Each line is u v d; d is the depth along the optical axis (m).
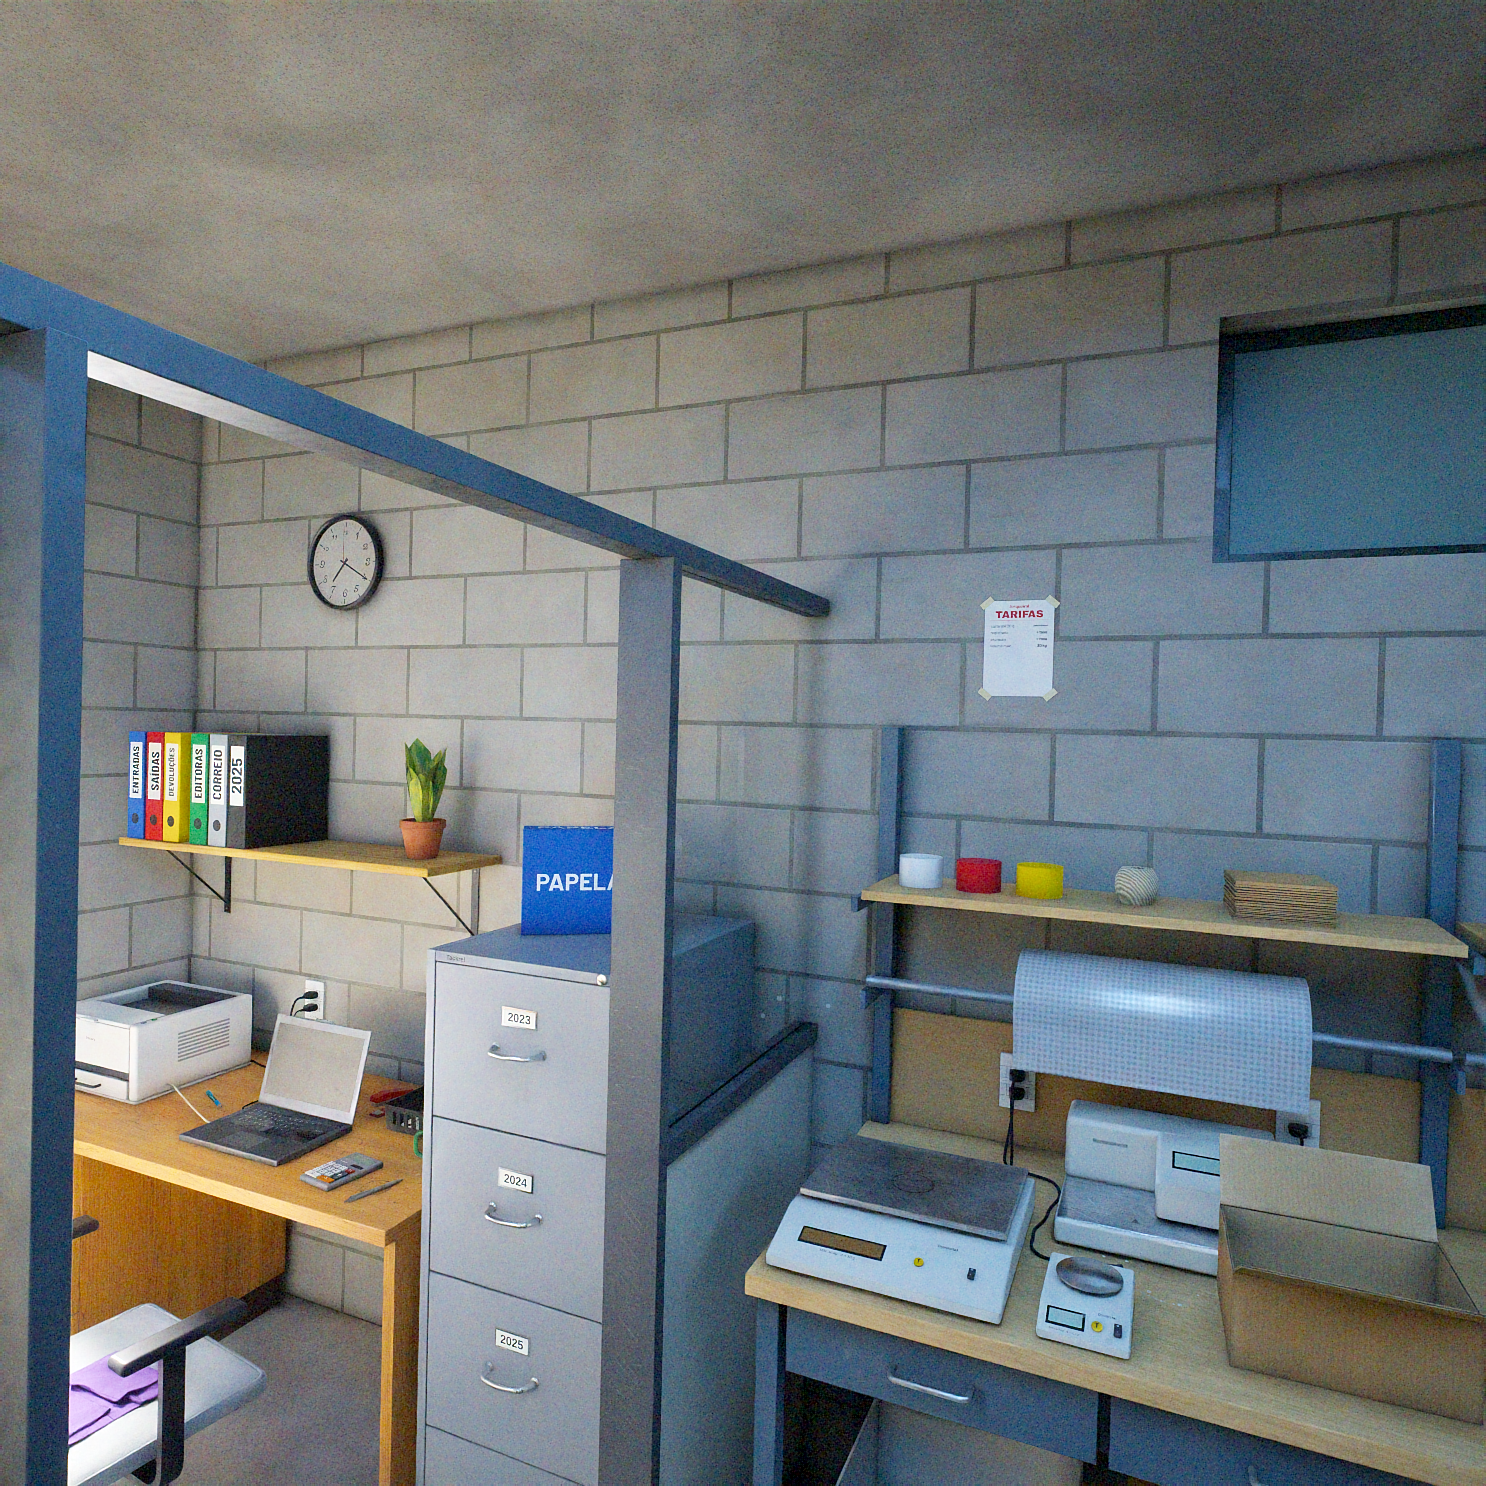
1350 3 1.471
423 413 2.819
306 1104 2.530
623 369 2.554
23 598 0.700
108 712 2.930
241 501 3.114
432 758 2.807
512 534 2.695
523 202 2.093
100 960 2.928
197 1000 2.885
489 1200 1.949
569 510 1.324
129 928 3.008
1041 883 1.917
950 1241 1.595
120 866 2.976
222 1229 2.799
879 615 2.280
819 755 2.339
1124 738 2.067
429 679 2.811
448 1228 1.990
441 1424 1.998
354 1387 2.621
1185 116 1.748
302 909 3.009
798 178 1.975
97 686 2.897
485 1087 1.953
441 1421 1.998
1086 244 2.097
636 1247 1.588
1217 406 2.091
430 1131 2.009
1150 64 1.615
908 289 2.252
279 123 1.836
